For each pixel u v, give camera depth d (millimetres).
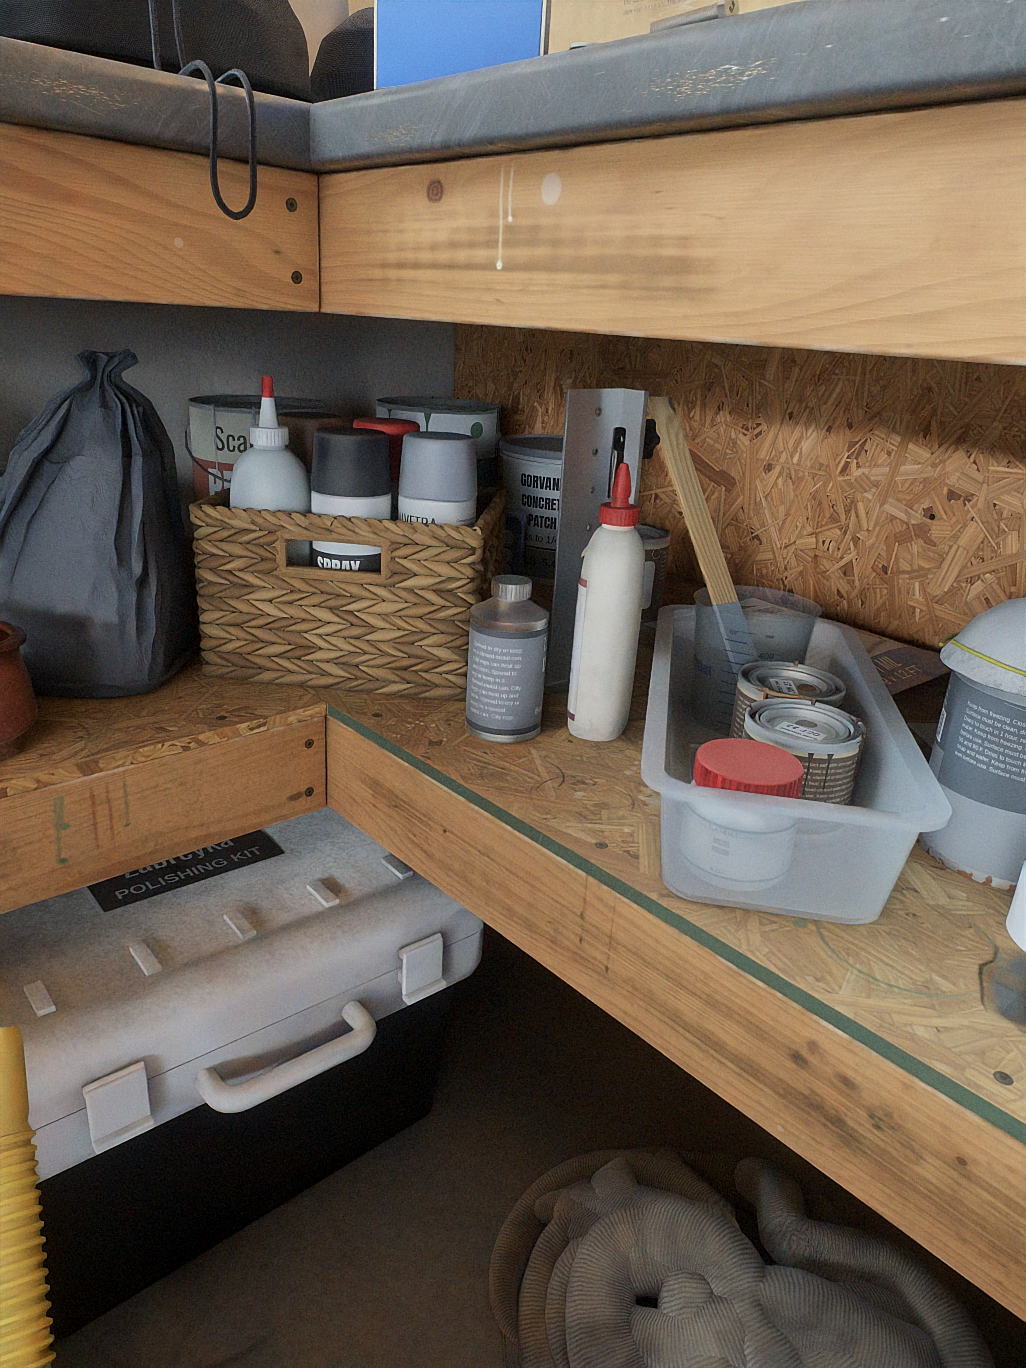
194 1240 839
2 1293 428
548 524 1143
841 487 1063
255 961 714
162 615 770
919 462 992
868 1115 465
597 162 470
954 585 991
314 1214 901
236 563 778
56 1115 627
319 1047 723
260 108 586
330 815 931
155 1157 767
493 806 643
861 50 347
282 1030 732
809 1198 745
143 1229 790
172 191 585
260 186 620
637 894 555
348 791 791
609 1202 722
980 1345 641
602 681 725
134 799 697
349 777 785
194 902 784
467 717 746
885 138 366
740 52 382
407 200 583
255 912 776
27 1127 466
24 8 591
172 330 1206
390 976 791
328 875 833
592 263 486
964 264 354
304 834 895
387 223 602
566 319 507
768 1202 708
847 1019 463
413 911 793
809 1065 486
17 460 709
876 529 1042
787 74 370
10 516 718
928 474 988
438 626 779
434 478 766
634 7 450
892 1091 452
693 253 440
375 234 613
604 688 727
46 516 716
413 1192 930
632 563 700
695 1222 680
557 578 805
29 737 694
